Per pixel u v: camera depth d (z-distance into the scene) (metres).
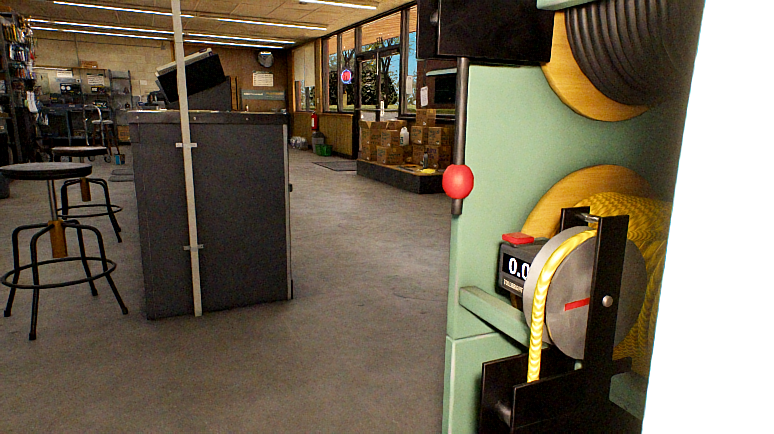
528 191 0.700
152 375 1.980
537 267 0.442
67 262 3.365
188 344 2.237
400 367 2.064
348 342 2.276
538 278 0.435
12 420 1.703
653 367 0.105
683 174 0.096
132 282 3.005
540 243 0.500
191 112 2.371
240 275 2.629
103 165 8.629
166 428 1.660
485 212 0.676
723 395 0.092
